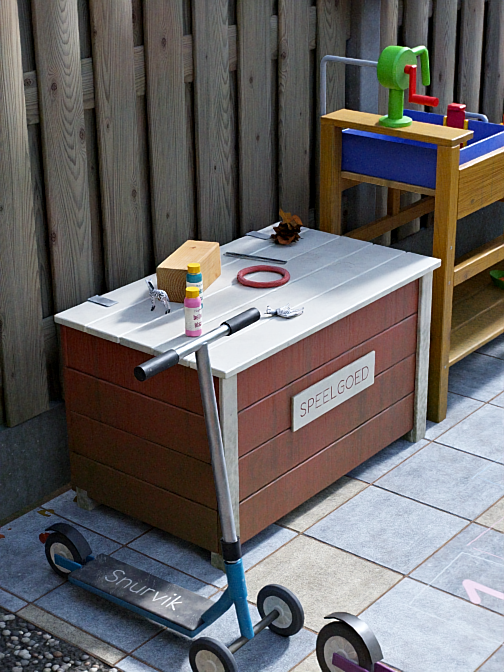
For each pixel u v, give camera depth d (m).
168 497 3.091
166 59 3.346
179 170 3.488
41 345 3.240
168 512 3.109
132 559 3.099
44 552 3.131
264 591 2.802
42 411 3.299
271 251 3.519
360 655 2.591
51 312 3.286
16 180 3.047
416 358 3.523
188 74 3.450
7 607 2.928
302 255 3.485
